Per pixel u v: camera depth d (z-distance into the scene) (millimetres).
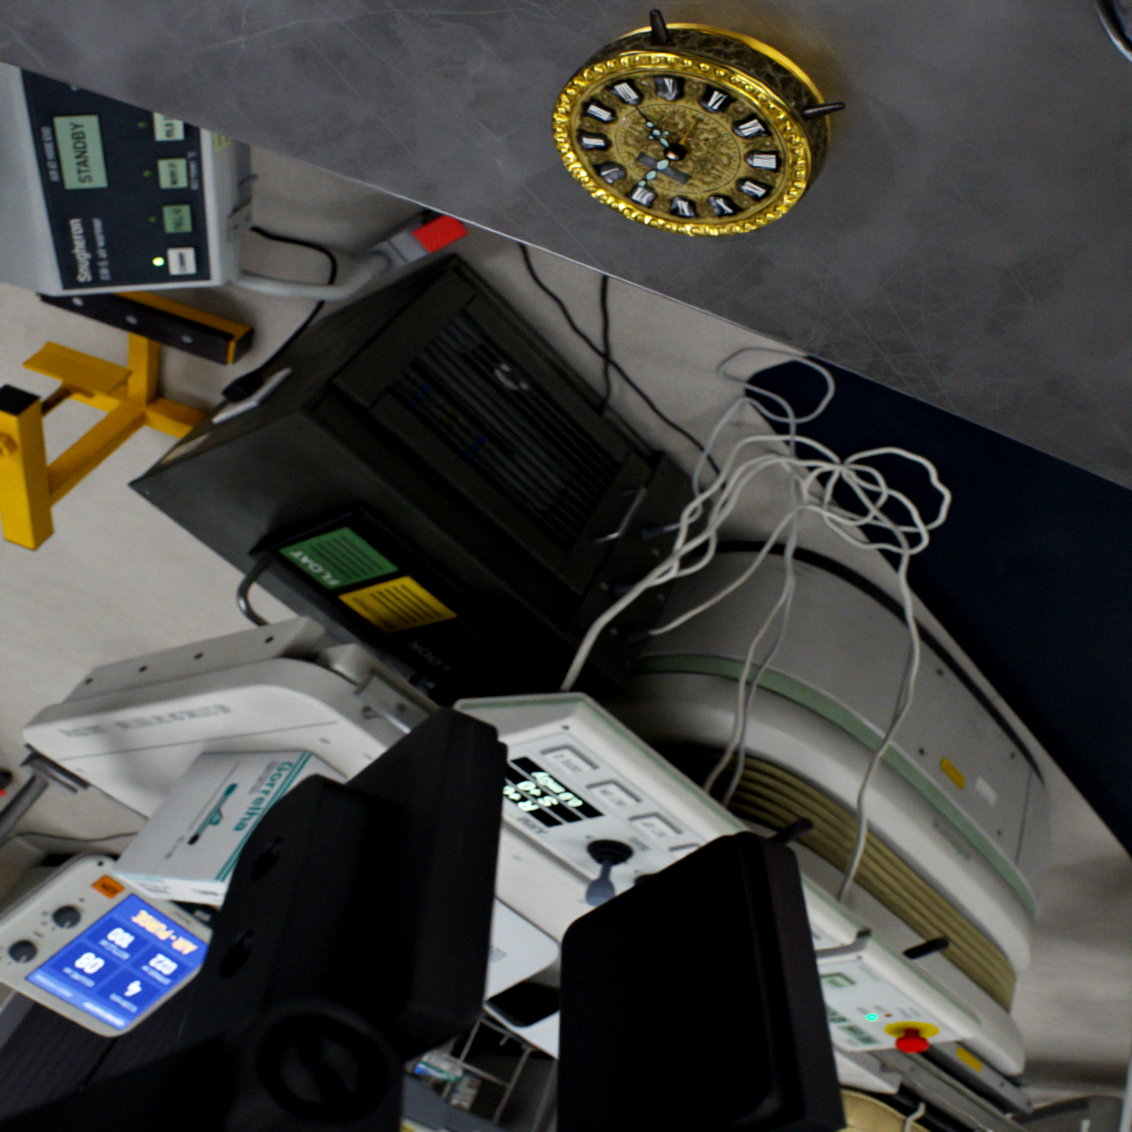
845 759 1478
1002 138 319
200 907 2542
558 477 1415
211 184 1061
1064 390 385
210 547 1405
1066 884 2302
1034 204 333
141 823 3801
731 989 107
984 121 316
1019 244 346
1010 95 307
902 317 382
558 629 1333
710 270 390
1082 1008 2817
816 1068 97
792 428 1412
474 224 403
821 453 1526
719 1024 105
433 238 1302
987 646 1745
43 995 1262
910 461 1487
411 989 81
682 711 1457
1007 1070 1649
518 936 1217
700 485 1660
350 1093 74
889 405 1421
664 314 1425
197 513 1351
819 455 1532
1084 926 2434
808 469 1568
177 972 1384
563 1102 115
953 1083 1494
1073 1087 3361
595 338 1491
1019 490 1469
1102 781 1944
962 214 343
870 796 1494
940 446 1450
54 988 1268
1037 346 374
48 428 2034
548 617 1327
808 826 1004
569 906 1142
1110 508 1445
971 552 1589
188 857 958
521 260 1420
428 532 1245
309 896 92
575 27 329
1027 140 317
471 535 1296
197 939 1389
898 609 1728
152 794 1245
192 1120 71
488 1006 1302
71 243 1076
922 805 1570
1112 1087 3270
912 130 325
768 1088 94
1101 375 375
